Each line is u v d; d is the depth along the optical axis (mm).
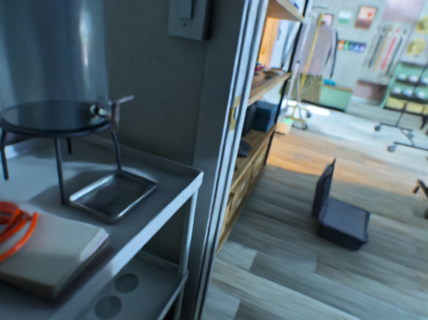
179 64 584
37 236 369
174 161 641
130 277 752
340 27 5223
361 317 1300
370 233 1916
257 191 2209
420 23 5705
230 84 547
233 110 584
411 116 6080
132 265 789
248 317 1217
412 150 3813
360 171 2879
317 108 5369
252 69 590
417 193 2602
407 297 1450
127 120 699
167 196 552
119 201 510
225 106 569
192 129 635
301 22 1907
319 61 3577
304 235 1792
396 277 1569
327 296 1381
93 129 462
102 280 352
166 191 568
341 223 1782
